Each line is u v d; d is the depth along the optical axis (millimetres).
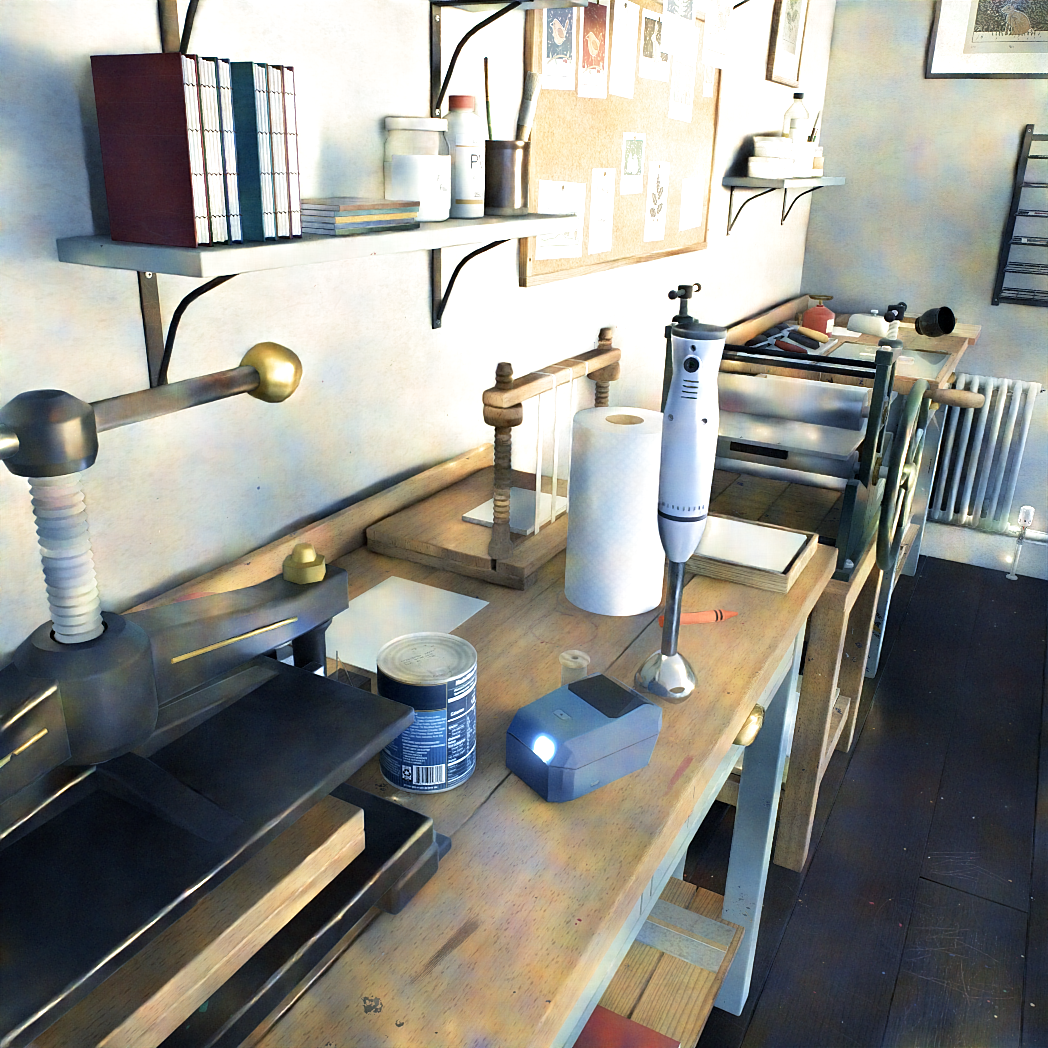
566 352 1899
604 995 1450
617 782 849
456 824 790
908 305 3414
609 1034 1374
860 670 2320
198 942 550
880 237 3390
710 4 1622
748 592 1229
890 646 2945
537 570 1237
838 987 1719
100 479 979
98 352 947
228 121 827
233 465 1145
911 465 1891
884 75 3227
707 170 2383
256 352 641
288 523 1255
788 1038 1616
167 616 615
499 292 1620
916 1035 1627
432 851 720
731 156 2565
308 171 1157
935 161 3233
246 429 1152
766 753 1464
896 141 3271
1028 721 2565
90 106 885
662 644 981
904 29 3156
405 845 686
